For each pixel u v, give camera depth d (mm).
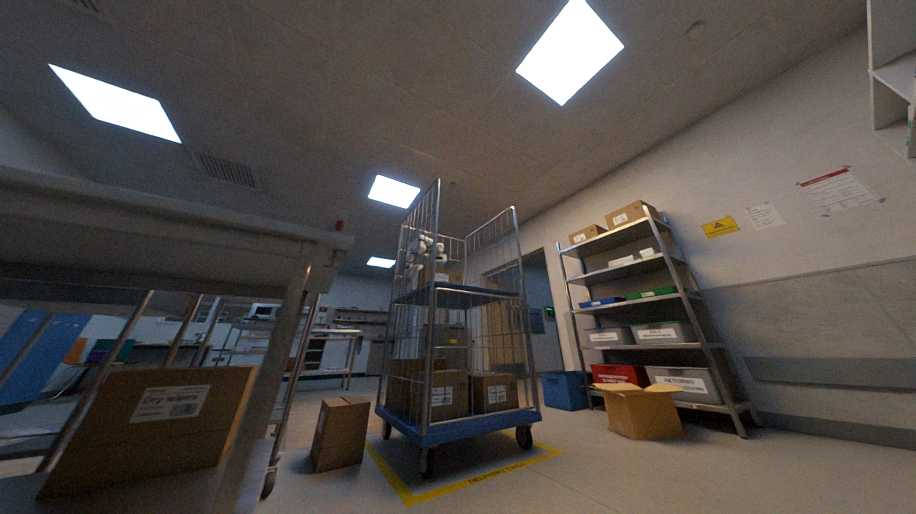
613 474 1038
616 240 2538
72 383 3546
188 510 491
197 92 2031
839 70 1710
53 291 869
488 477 1029
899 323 1329
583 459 1185
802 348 1565
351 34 1678
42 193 449
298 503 872
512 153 2707
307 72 1900
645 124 2387
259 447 820
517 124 2365
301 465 1171
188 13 1562
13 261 764
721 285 1949
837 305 1498
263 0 1510
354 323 6316
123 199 479
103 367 842
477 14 1589
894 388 1299
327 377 5174
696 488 925
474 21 1622
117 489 574
